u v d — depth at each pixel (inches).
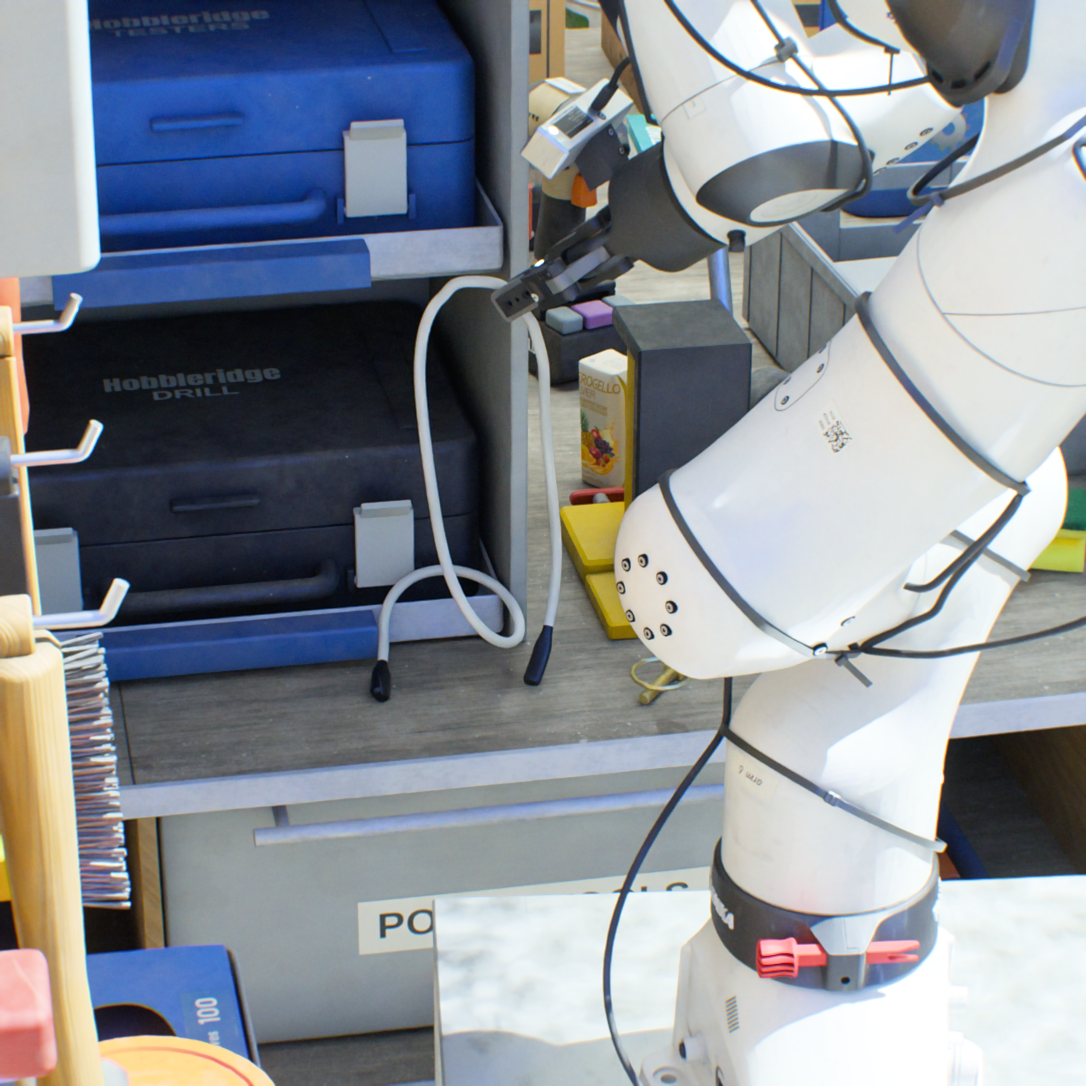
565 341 93.80
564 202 93.72
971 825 88.66
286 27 76.72
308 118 73.65
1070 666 78.13
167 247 74.45
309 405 80.49
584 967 65.97
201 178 73.81
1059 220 47.24
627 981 65.47
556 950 66.59
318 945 76.90
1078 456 88.46
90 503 76.92
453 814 74.00
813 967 57.92
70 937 39.12
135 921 81.20
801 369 53.77
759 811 57.71
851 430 51.93
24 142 39.94
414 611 78.47
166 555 78.00
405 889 76.64
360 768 73.22
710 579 52.86
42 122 39.87
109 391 81.39
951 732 76.15
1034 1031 63.60
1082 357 49.01
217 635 76.86
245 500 77.30
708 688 77.08
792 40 61.49
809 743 57.06
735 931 58.90
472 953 66.48
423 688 77.06
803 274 92.52
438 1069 69.60
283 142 73.81
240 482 77.48
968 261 48.75
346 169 74.00
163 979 58.53
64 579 77.25
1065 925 67.38
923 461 51.44
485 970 65.87
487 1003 64.70
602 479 87.57
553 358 94.38
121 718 75.58
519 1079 62.17
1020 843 87.71
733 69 58.46
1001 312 48.65
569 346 93.95
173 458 77.36
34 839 38.13
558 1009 64.50
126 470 76.82
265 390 81.43
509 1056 62.92
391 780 73.53
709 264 82.36
